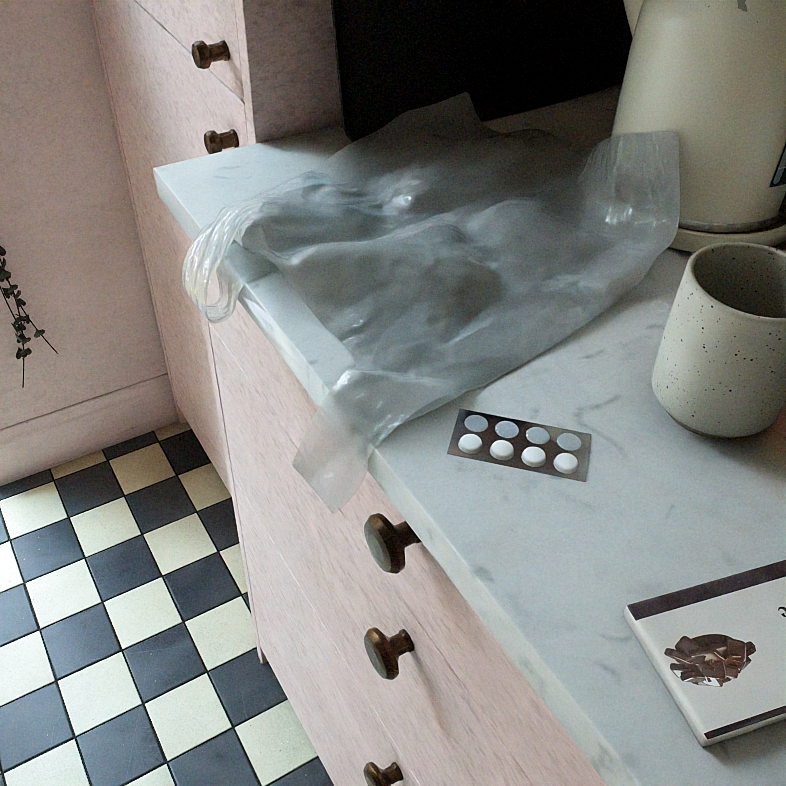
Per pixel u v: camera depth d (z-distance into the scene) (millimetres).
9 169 1304
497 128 853
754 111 611
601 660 419
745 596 438
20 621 1434
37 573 1506
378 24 766
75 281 1481
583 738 407
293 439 757
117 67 1202
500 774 588
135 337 1621
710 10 594
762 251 514
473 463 514
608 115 882
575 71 909
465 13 807
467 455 518
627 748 387
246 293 650
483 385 567
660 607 431
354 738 963
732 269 526
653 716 398
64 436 1660
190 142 1012
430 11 787
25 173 1321
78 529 1580
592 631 431
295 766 1266
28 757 1265
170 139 1086
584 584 452
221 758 1272
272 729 1307
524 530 478
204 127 944
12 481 1660
